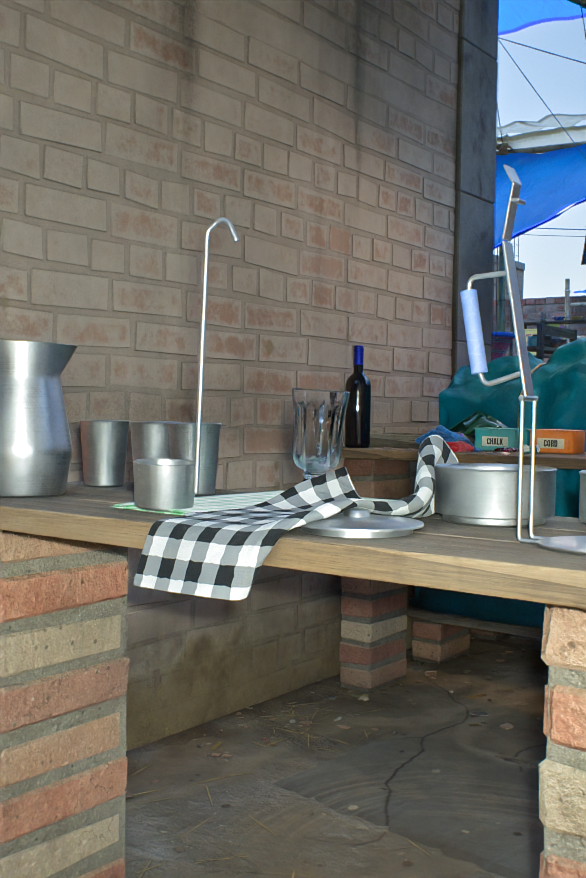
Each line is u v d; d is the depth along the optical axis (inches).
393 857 74.85
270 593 113.79
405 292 135.40
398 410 135.13
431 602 133.50
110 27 91.55
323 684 120.76
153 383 97.64
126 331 94.48
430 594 133.50
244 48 106.88
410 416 137.88
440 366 143.97
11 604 49.35
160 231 97.66
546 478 39.65
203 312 42.25
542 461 100.74
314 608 120.91
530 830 79.65
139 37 94.49
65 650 52.36
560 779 31.92
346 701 114.45
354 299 125.38
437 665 131.21
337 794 86.35
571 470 121.35
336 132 121.02
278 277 112.88
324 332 120.53
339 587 125.15
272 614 114.25
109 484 55.35
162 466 41.92
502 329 261.77
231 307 106.53
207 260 42.09
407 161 134.58
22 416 47.97
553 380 124.61
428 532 37.27
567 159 233.50
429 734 102.83
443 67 141.67
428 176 139.51
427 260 139.86
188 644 102.82
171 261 98.98
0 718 49.15
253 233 109.19
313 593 120.67
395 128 131.95
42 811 51.37
